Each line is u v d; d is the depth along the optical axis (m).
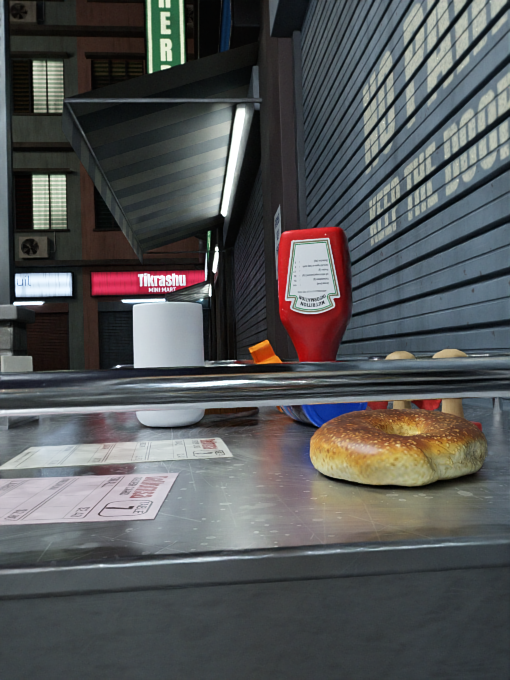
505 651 0.221
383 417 0.358
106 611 0.208
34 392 0.212
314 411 0.524
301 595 0.215
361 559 0.209
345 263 0.673
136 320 0.590
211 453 0.417
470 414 0.625
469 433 0.319
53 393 0.213
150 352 0.577
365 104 1.618
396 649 0.217
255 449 0.433
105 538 0.226
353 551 0.209
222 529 0.233
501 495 0.273
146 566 0.202
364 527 0.229
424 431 0.331
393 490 0.290
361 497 0.277
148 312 0.579
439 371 0.227
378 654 0.216
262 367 0.223
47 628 0.206
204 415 0.655
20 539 0.228
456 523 0.231
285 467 0.359
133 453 0.429
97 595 0.208
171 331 0.576
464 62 1.027
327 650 0.215
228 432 0.538
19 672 0.205
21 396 0.212
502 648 0.221
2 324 1.665
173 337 0.576
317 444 0.328
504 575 0.222
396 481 0.290
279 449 0.430
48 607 0.207
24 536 0.232
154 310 0.577
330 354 0.681
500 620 0.221
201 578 0.204
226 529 0.232
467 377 0.227
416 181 1.264
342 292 0.670
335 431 0.324
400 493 0.283
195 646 0.211
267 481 0.320
